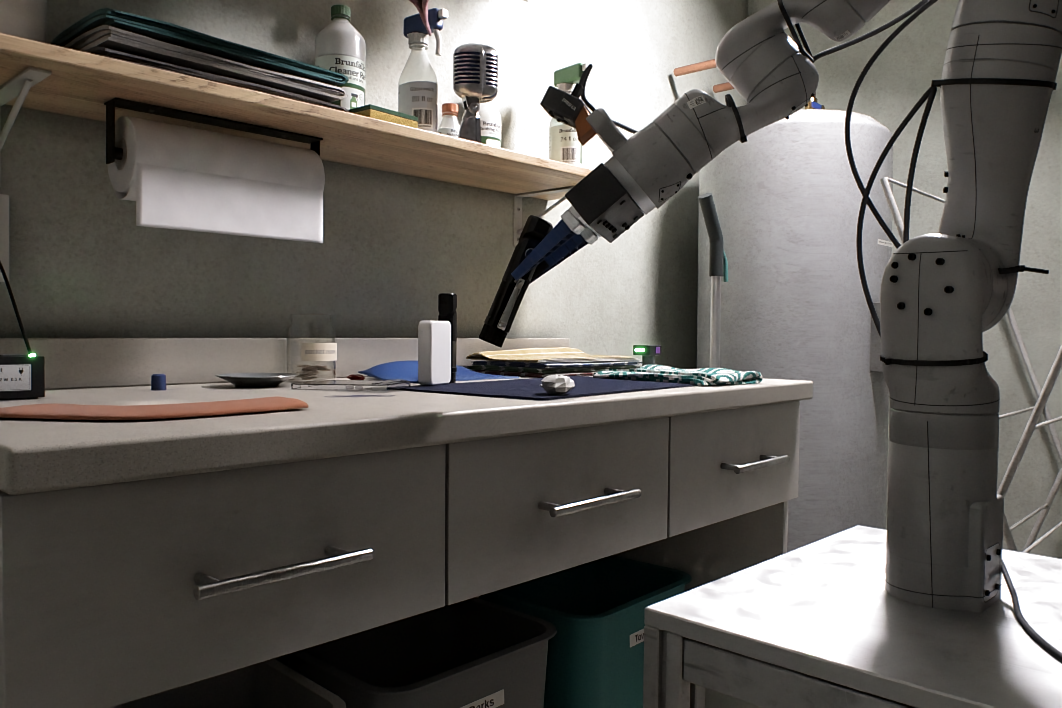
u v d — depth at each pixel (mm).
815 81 807
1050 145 1991
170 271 1269
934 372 724
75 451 605
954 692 554
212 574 711
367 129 1232
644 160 825
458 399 1028
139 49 1010
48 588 616
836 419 1889
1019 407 2045
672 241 2263
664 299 2242
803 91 801
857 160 1885
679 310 2296
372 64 1532
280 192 1209
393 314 1582
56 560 620
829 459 1890
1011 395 2057
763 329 1916
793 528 1899
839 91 2345
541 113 1870
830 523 1894
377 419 805
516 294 882
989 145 725
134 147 1057
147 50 1014
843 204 1878
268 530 749
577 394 1079
